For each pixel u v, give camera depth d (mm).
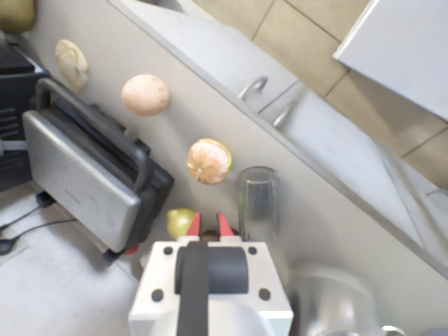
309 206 318
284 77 775
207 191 400
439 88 209
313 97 805
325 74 969
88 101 440
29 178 570
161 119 373
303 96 720
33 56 456
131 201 339
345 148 548
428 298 298
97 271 618
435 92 211
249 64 627
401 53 210
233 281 100
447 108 212
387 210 403
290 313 93
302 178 303
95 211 396
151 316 90
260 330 81
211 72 415
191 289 88
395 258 294
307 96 757
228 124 318
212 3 1049
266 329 85
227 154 309
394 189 526
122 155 388
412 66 210
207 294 86
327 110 774
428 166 948
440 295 289
